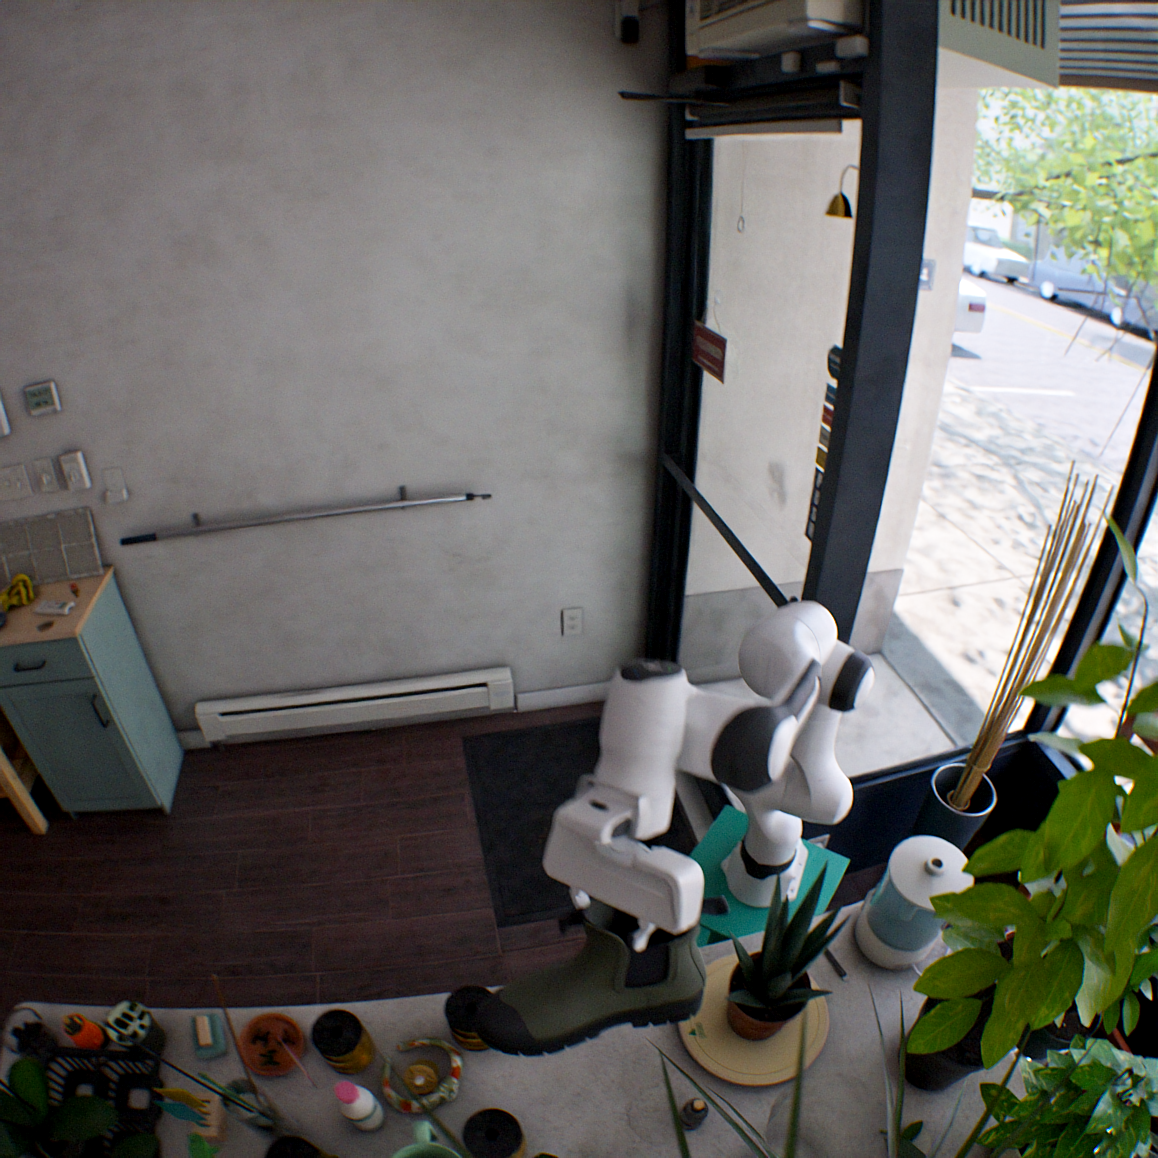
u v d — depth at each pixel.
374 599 2.414
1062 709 1.874
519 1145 0.821
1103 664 0.559
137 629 2.274
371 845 2.254
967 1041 0.843
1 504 1.904
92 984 1.694
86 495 1.975
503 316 1.983
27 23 1.151
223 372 1.888
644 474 2.360
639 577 2.583
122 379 1.816
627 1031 1.057
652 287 2.015
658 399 2.222
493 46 1.541
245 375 1.910
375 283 1.853
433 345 1.989
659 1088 0.966
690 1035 1.021
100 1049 0.886
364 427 2.081
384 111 1.589
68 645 1.833
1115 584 1.613
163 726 2.406
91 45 1.260
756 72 1.222
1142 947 0.802
